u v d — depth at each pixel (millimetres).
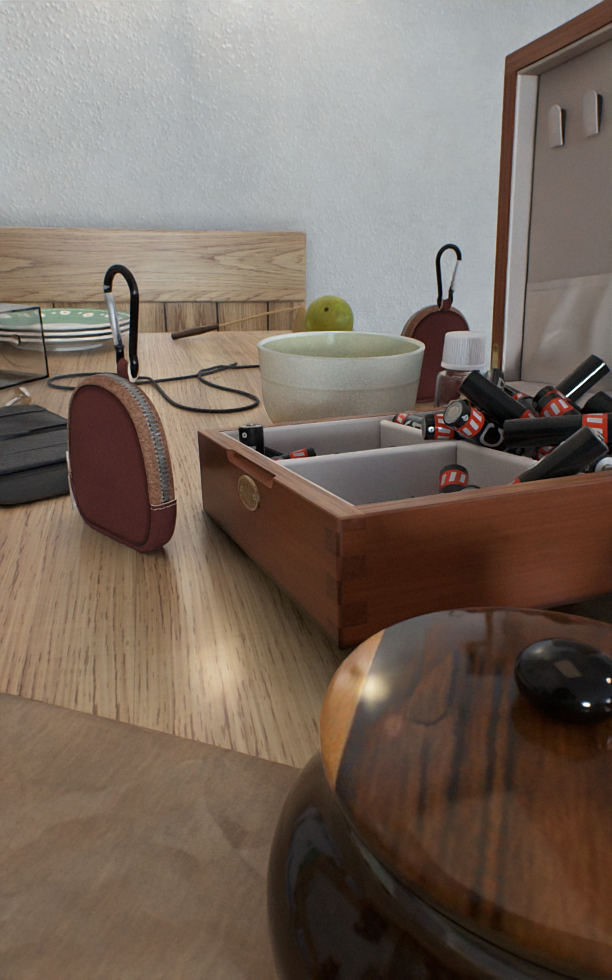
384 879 130
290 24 1441
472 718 143
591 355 415
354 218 1590
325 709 154
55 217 1475
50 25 1368
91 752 244
